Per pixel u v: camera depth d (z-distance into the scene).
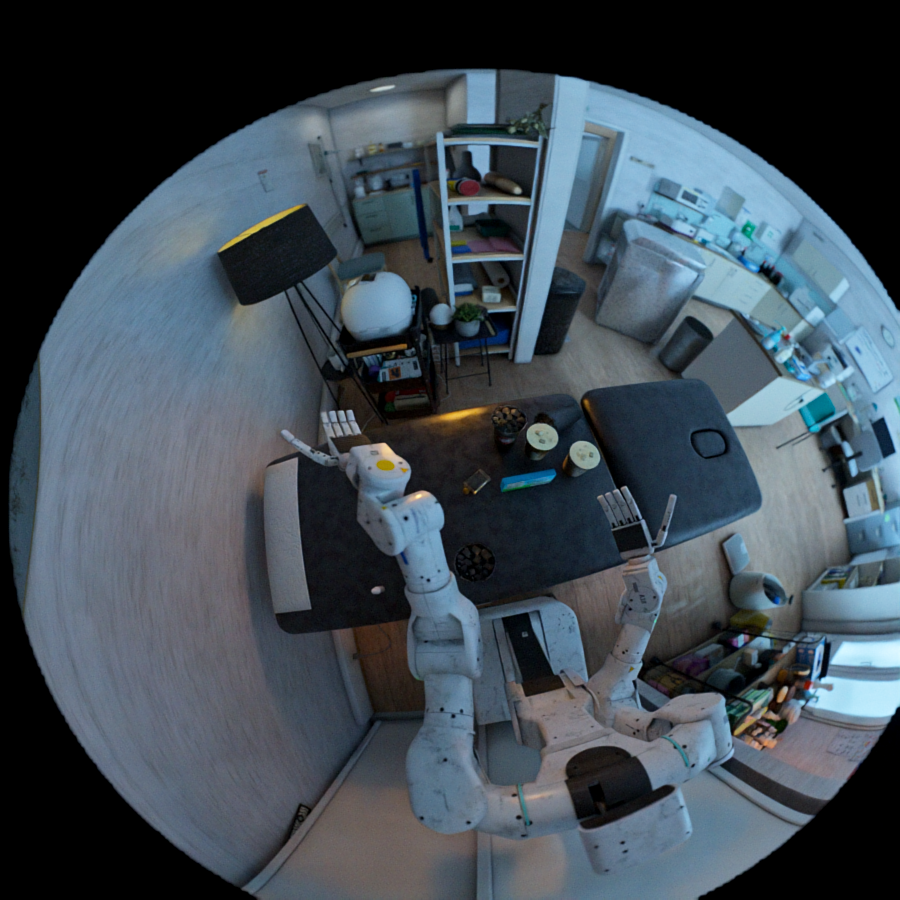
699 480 0.748
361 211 1.753
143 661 0.242
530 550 0.721
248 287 0.499
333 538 0.726
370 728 1.158
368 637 1.321
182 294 0.343
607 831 0.110
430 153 1.148
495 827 0.177
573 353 1.801
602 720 0.452
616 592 1.383
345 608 0.681
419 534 0.374
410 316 0.897
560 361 1.775
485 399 1.678
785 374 0.820
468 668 0.387
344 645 1.183
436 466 0.780
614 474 0.815
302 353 1.269
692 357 1.567
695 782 0.331
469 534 0.730
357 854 0.248
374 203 1.684
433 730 0.319
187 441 0.527
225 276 0.512
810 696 0.420
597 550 0.724
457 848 0.325
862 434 0.876
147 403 0.352
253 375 0.847
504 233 0.970
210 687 0.414
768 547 1.429
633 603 0.505
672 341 1.594
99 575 0.192
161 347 0.349
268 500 0.754
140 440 0.346
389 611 0.687
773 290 1.441
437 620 0.416
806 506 1.516
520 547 0.723
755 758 0.261
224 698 0.442
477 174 0.677
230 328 0.649
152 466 0.395
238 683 0.523
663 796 0.130
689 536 0.732
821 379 0.835
